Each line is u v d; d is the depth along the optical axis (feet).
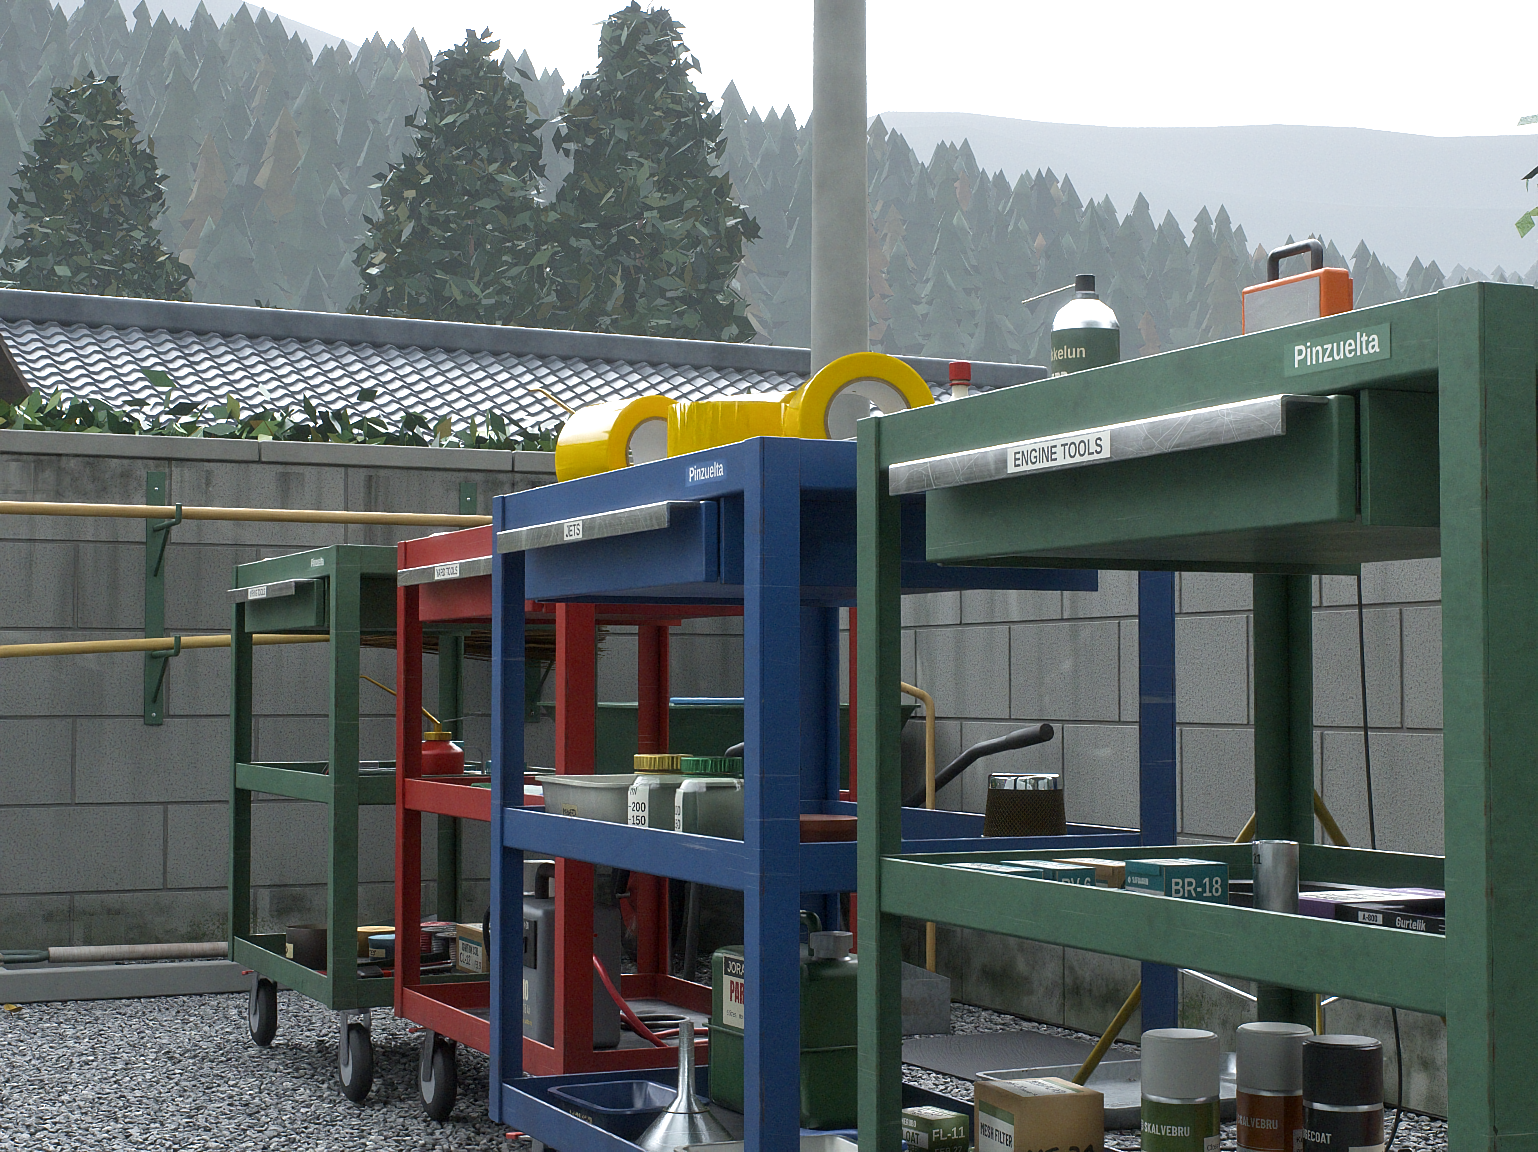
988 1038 14.687
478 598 10.934
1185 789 14.057
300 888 18.256
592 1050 9.873
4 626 17.462
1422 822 12.162
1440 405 4.435
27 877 17.456
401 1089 12.910
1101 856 6.843
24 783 17.474
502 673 9.172
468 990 12.213
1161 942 5.249
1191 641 14.030
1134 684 14.565
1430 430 4.756
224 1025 15.346
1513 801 4.334
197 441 18.048
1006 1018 15.744
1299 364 4.840
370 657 18.542
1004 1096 7.563
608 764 17.212
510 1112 9.008
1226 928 5.033
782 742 7.026
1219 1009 13.708
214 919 17.984
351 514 17.800
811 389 7.428
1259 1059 6.728
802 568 7.483
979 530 5.969
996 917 5.898
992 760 16.100
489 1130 11.740
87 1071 13.535
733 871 7.181
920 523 7.656
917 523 7.652
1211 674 13.843
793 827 7.029
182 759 17.936
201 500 18.069
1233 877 7.020
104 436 17.775
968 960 16.345
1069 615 15.252
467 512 18.880
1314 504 4.758
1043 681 15.525
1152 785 7.530
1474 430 4.351
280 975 13.359
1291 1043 6.714
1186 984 14.011
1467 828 4.348
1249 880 6.933
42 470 17.610
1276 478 4.872
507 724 9.275
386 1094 12.791
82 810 17.630
